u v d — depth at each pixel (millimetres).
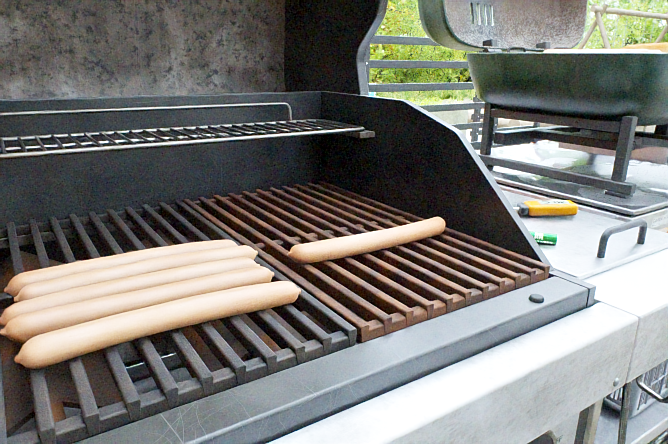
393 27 14334
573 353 445
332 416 356
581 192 1099
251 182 850
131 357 741
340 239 551
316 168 913
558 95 1114
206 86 930
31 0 753
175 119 755
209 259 507
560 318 501
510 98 1224
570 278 541
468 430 385
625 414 546
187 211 729
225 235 626
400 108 717
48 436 299
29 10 755
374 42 2700
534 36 1726
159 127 746
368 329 421
